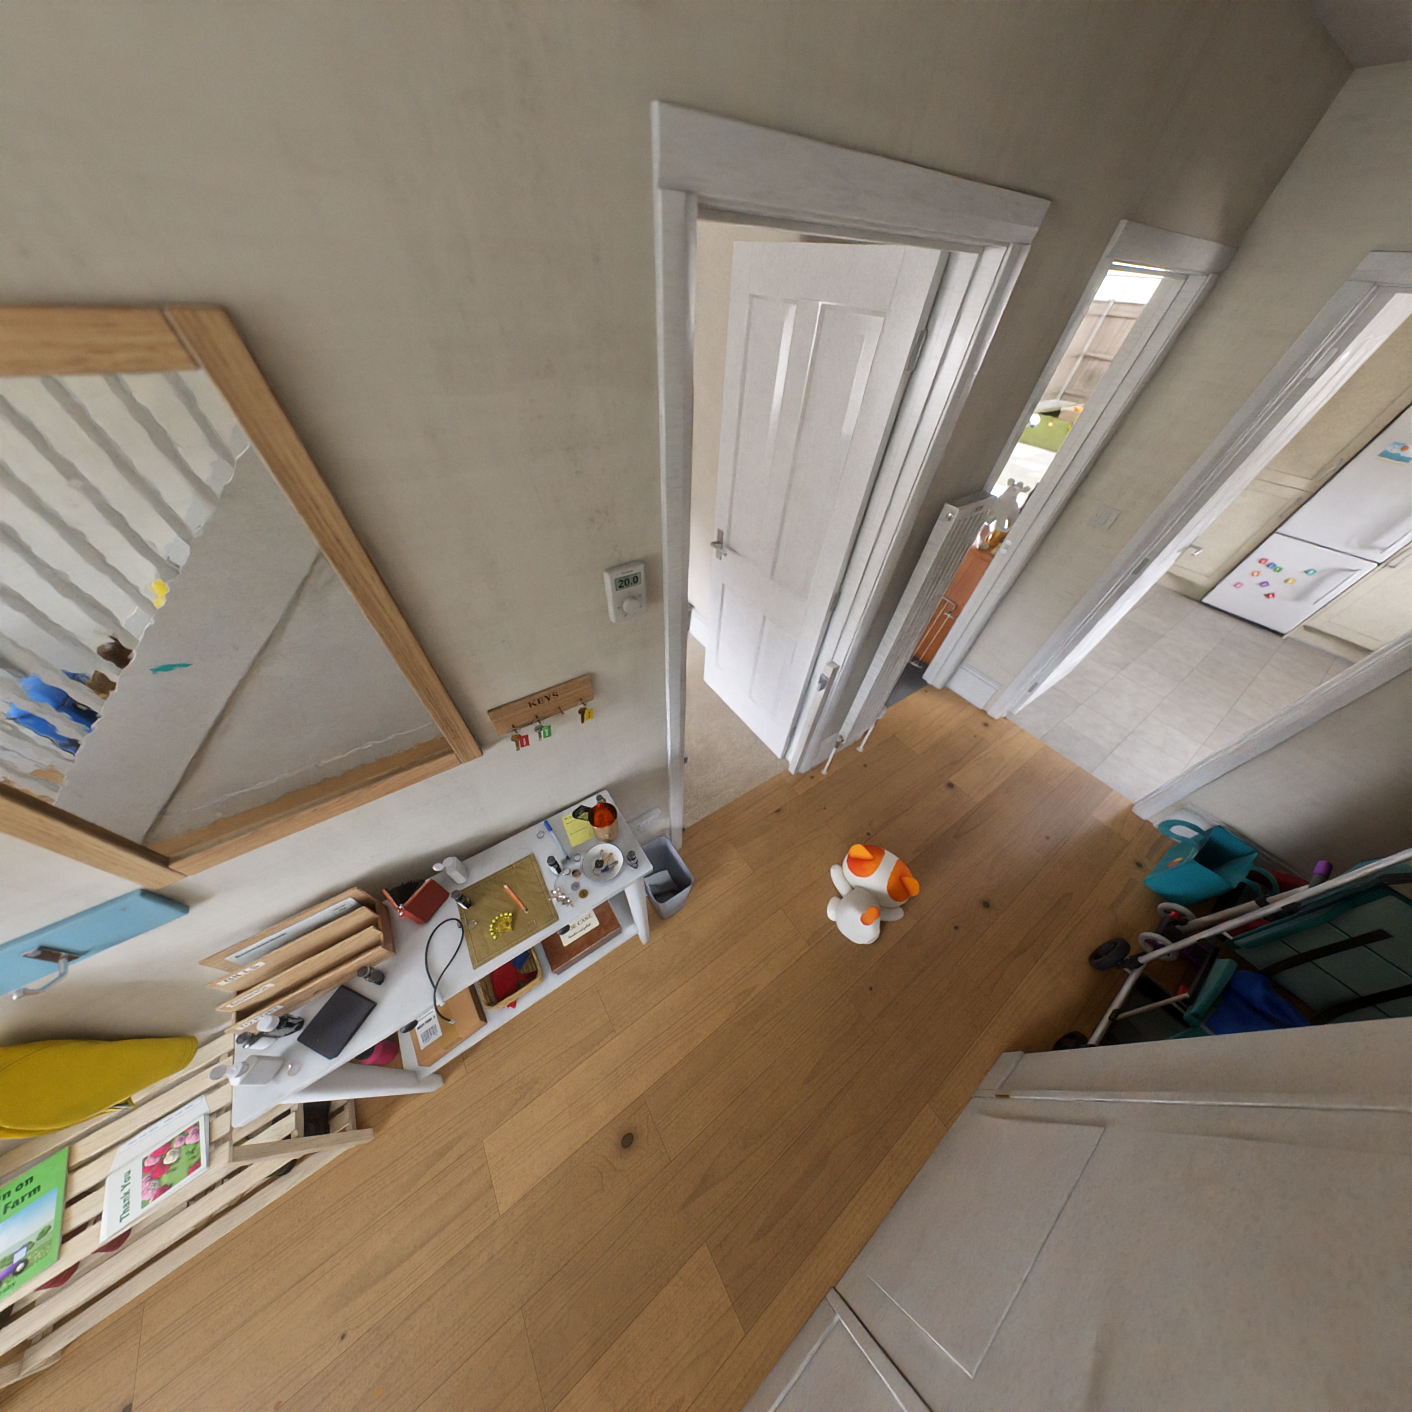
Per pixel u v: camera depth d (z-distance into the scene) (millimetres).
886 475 1280
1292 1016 1237
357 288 444
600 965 1662
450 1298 1120
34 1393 1001
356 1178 1255
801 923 1806
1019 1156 1046
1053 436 7822
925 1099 1440
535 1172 1281
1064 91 739
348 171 398
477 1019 1309
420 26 373
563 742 1080
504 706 889
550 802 1212
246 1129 1084
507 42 402
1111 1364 590
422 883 982
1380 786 1590
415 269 458
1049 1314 705
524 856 1140
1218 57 878
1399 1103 596
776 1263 1187
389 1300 1113
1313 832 1777
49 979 722
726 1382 1057
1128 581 2038
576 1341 1086
